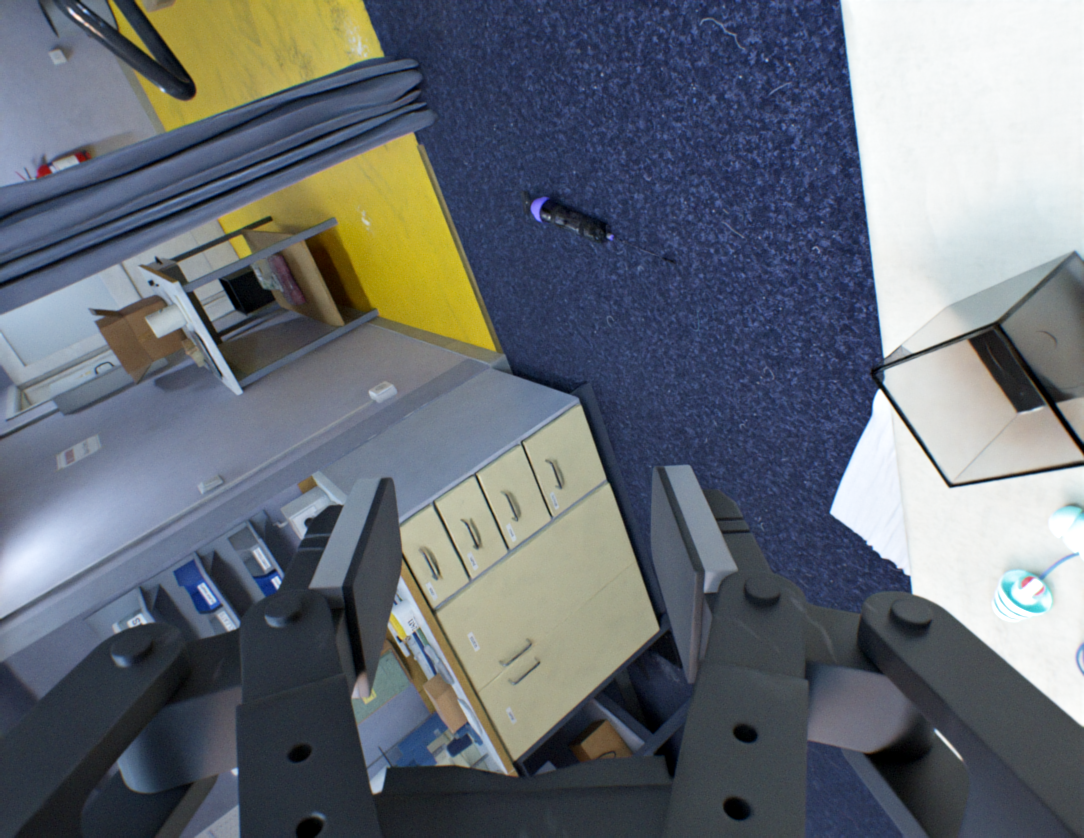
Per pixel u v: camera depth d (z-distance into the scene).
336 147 2.392
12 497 3.446
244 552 2.524
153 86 5.532
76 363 5.789
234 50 3.685
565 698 2.718
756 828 0.065
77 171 1.920
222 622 2.366
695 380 2.063
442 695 2.538
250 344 4.460
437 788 0.078
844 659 0.098
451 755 2.852
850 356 1.580
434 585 2.279
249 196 2.172
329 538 0.129
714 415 2.077
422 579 2.249
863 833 2.674
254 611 0.103
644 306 2.073
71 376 4.684
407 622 2.259
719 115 1.526
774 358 1.768
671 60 1.551
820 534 1.976
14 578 2.675
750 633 0.096
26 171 5.465
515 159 2.205
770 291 1.666
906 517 0.536
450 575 2.305
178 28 4.251
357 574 0.113
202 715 0.097
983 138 0.362
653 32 1.550
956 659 0.090
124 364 4.062
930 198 0.399
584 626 2.697
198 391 3.960
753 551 0.121
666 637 3.121
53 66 5.513
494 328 2.944
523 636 2.535
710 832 0.065
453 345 3.272
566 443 2.465
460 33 2.096
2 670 2.208
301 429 3.025
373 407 2.981
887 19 0.369
